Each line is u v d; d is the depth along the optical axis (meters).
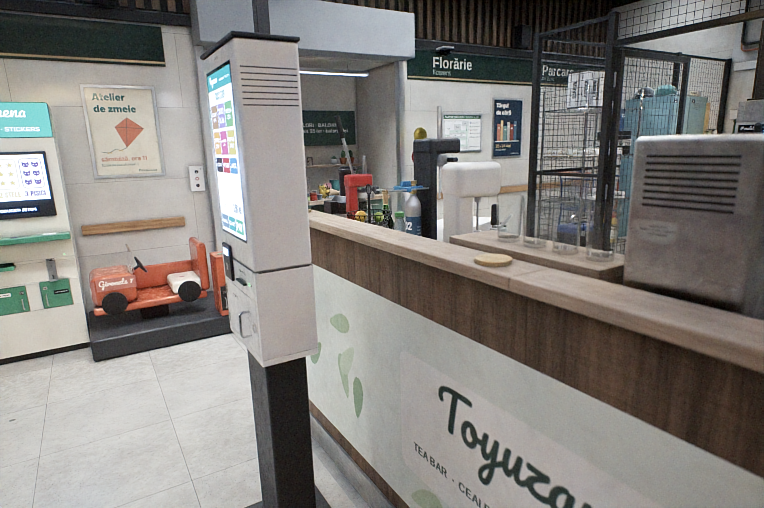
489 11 5.732
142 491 2.111
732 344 0.690
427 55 5.399
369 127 5.855
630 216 0.963
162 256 4.359
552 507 1.120
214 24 3.961
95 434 2.549
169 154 4.236
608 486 0.978
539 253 1.183
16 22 3.542
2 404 2.883
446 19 5.404
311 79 5.690
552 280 1.016
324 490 2.086
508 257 1.177
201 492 2.095
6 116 3.176
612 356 0.928
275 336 1.452
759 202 0.782
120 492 2.109
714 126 5.894
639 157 0.930
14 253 3.332
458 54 5.612
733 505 0.777
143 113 4.075
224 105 1.390
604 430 0.967
